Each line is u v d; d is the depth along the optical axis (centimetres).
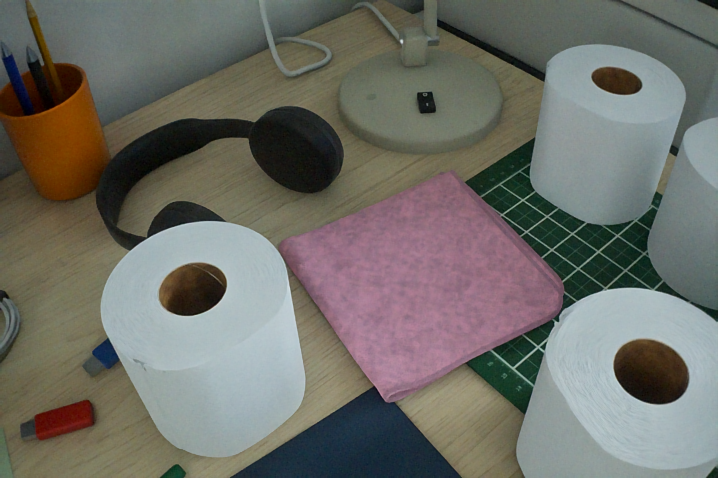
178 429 39.3
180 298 40.1
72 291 51.0
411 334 45.9
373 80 64.4
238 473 40.2
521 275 48.6
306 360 45.9
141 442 42.1
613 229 52.3
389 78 64.2
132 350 34.8
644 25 59.0
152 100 69.9
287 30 76.3
